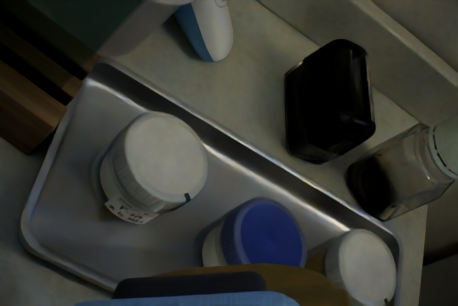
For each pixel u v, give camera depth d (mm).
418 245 588
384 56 601
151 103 468
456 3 583
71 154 425
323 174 552
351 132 502
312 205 524
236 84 535
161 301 105
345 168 570
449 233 860
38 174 387
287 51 584
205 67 523
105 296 406
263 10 586
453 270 846
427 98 629
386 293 471
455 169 502
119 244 421
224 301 103
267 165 498
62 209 407
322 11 577
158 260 432
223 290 123
